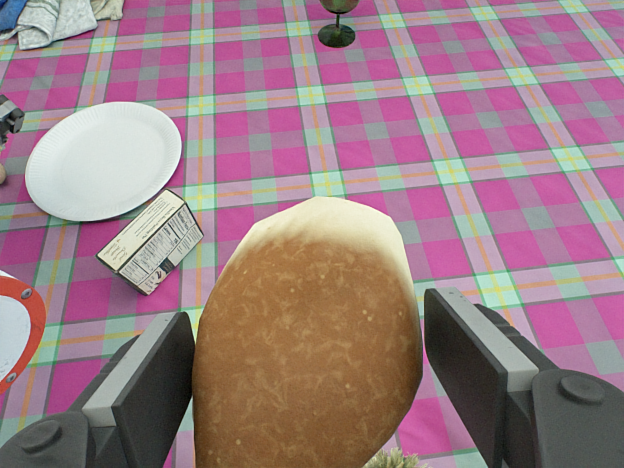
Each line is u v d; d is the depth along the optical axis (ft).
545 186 1.732
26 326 0.618
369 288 0.274
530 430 0.178
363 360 0.257
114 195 1.724
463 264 1.546
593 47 2.209
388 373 0.259
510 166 1.789
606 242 1.590
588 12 2.375
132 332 1.423
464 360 0.239
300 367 0.255
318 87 2.064
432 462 1.212
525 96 2.017
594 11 2.380
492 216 1.656
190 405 1.299
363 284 0.275
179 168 1.800
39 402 1.308
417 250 1.579
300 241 0.296
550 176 1.759
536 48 2.209
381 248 0.286
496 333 0.229
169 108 1.996
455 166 1.792
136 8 2.438
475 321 0.245
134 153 1.844
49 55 2.216
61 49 2.242
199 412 0.260
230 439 0.241
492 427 0.208
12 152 1.858
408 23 2.336
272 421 0.241
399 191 1.725
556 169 1.778
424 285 1.504
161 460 0.242
